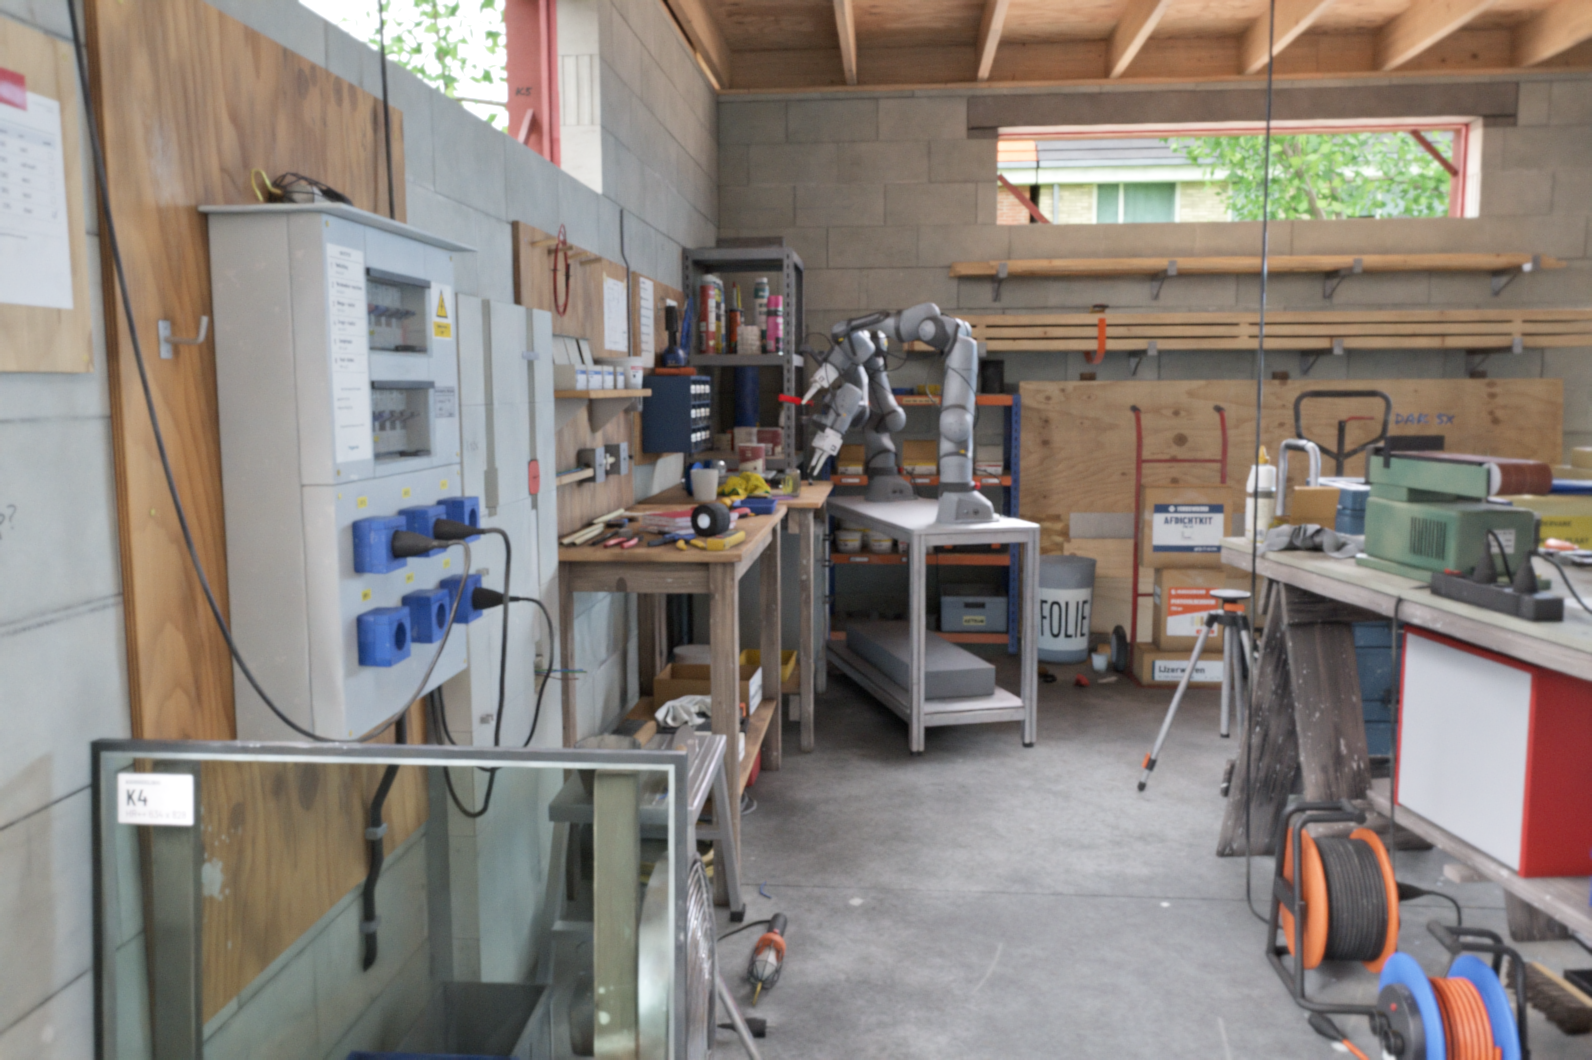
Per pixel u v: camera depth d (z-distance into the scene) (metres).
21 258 1.225
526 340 2.662
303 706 1.608
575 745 2.394
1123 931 2.836
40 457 1.277
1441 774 2.552
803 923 2.886
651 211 4.421
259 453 1.574
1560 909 2.196
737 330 5.227
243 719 1.617
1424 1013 2.003
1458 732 2.494
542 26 3.632
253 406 1.568
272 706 1.476
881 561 5.743
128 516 1.398
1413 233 5.794
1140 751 4.226
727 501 3.821
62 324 1.288
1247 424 5.829
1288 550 2.936
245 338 1.559
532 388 2.673
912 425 6.107
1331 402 5.792
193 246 1.519
